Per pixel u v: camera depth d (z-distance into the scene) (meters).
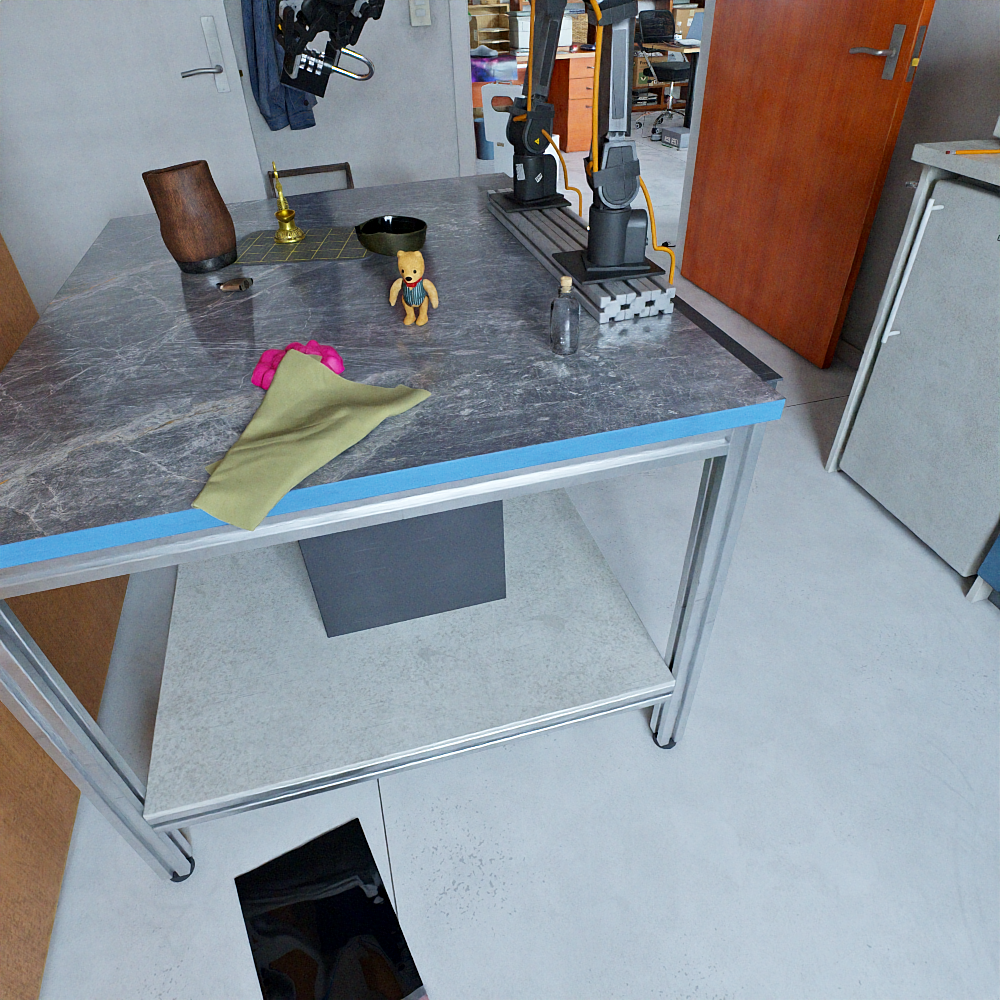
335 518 0.734
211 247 1.180
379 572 1.164
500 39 5.286
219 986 0.992
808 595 1.576
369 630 1.244
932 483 1.578
